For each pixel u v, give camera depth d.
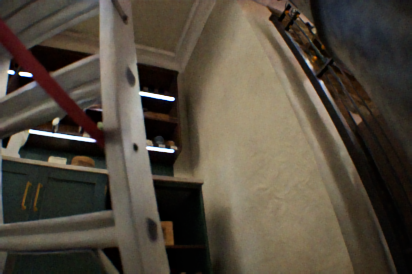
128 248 0.294
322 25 0.341
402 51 0.178
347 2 0.241
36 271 0.956
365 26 0.224
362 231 0.867
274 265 1.127
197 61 2.799
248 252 1.351
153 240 0.344
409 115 0.196
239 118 1.714
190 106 2.782
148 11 2.731
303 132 1.120
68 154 1.992
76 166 1.363
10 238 0.380
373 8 0.200
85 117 0.313
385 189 1.124
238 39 1.894
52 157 1.914
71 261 1.055
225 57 2.082
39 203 1.152
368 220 0.921
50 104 0.426
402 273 0.719
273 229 1.195
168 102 2.577
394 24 0.178
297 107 1.240
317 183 0.988
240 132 1.673
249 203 1.439
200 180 1.634
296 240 1.032
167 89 2.927
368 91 0.295
